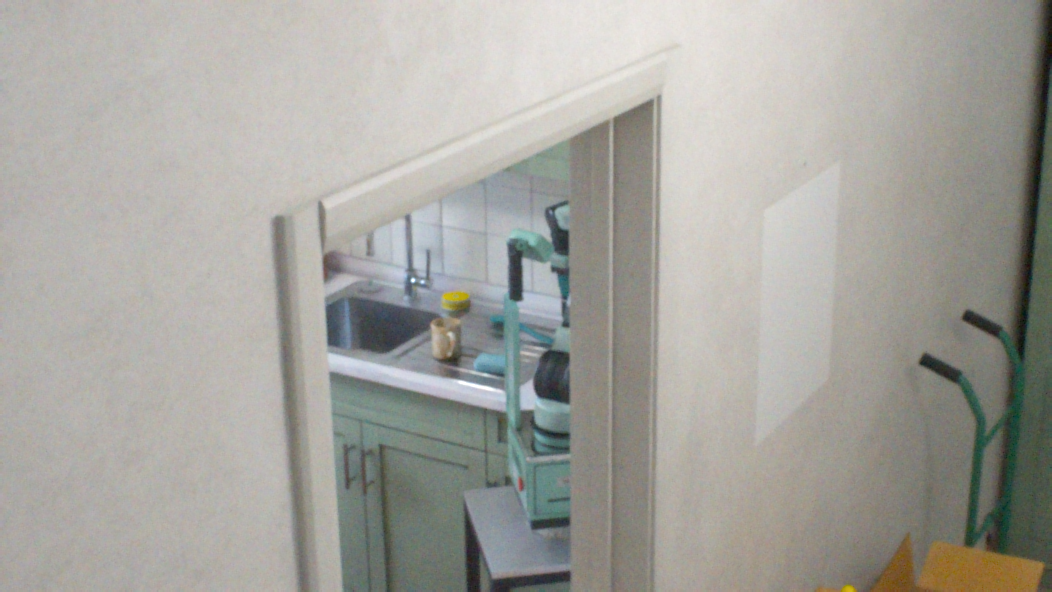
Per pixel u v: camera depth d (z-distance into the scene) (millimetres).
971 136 4298
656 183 2771
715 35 2871
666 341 2881
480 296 5076
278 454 2025
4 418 1634
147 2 1702
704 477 3171
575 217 2864
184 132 1784
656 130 2740
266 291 1951
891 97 3709
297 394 2015
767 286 3270
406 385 4545
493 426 4481
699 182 2919
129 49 1692
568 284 4395
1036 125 4855
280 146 1926
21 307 1629
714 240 3017
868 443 4002
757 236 3185
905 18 3700
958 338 4523
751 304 3219
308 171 1979
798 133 3273
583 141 2809
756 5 2996
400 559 4817
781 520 3577
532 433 3938
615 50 2573
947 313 4388
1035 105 4806
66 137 1640
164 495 1859
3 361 1621
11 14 1552
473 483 4579
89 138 1667
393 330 5078
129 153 1719
